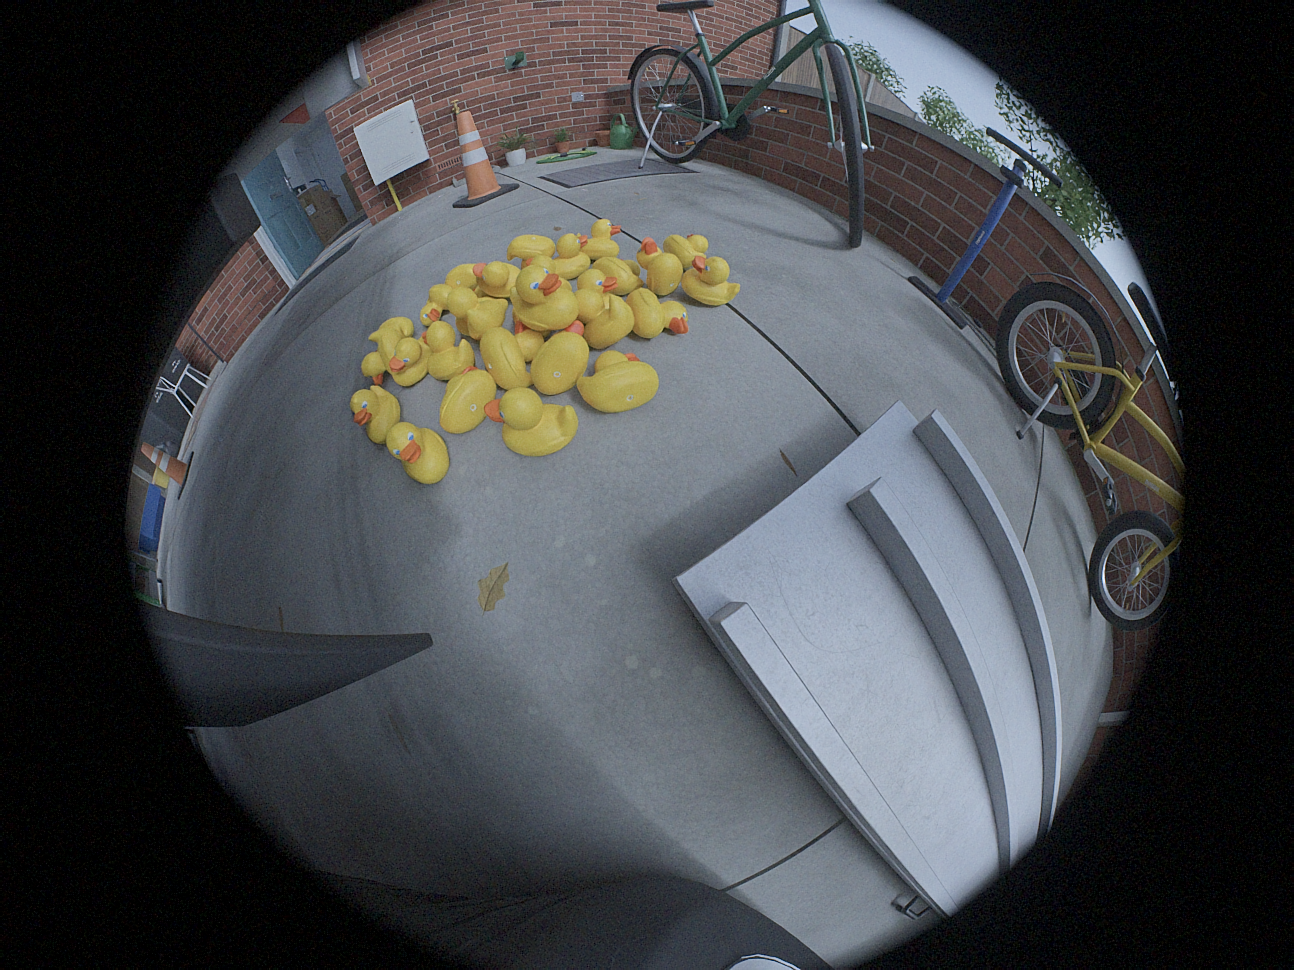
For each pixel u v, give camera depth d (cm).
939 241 53.8
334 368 42.3
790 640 19.7
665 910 5.6
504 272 36.1
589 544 29.7
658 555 29.4
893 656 18.5
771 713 17.4
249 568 23.0
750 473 33.1
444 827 14.0
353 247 91.3
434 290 40.3
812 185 80.8
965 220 39.5
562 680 24.2
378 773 15.5
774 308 45.9
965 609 19.4
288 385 42.1
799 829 16.0
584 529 30.3
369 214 99.8
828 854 13.1
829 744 13.3
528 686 23.7
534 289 26.8
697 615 22.5
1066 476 35.2
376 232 94.8
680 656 25.5
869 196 64.8
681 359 39.7
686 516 31.0
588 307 34.0
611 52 69.0
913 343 46.1
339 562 26.8
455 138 92.1
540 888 11.2
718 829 17.0
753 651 16.4
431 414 36.0
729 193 78.2
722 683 24.4
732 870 13.8
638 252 39.6
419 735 19.6
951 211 41.8
